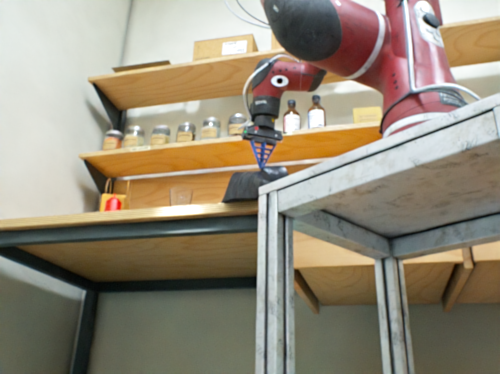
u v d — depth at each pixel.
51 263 1.777
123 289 1.992
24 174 1.805
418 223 0.900
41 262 1.725
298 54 0.896
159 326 1.946
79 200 2.128
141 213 1.340
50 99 1.991
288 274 0.743
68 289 2.001
